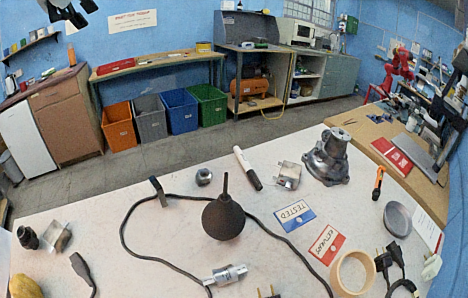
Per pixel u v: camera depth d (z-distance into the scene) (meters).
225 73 2.437
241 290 0.223
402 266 0.189
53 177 1.380
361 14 2.706
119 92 1.898
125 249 0.255
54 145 1.306
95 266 0.222
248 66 2.138
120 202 0.336
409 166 0.402
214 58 1.904
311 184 0.392
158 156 1.722
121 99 1.957
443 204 0.272
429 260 0.162
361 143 0.509
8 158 1.038
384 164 0.435
